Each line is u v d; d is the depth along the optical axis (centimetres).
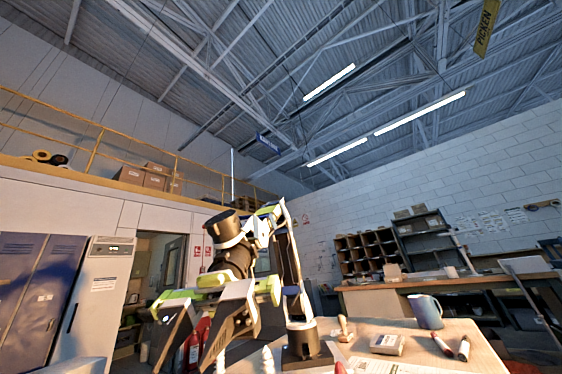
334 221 529.6
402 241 415.6
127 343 391.1
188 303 24.1
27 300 165.7
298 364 47.2
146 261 481.8
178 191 417.3
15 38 464.6
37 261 178.8
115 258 219.3
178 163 701.0
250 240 38.7
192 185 713.9
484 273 175.1
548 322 173.1
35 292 170.4
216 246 32.0
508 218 334.2
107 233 262.9
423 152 445.2
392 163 480.4
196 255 352.4
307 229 574.8
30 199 219.5
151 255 495.0
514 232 325.3
